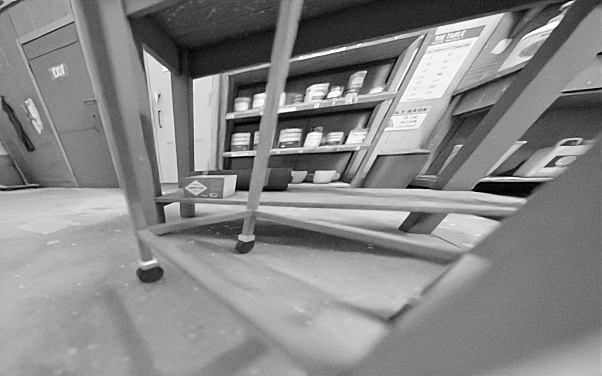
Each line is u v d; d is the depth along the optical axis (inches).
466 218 37.59
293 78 62.16
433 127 58.18
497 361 2.27
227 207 55.06
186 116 32.68
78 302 17.45
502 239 9.22
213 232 34.67
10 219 49.67
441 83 52.86
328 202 21.48
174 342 13.13
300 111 61.40
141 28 20.85
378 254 24.45
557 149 43.28
